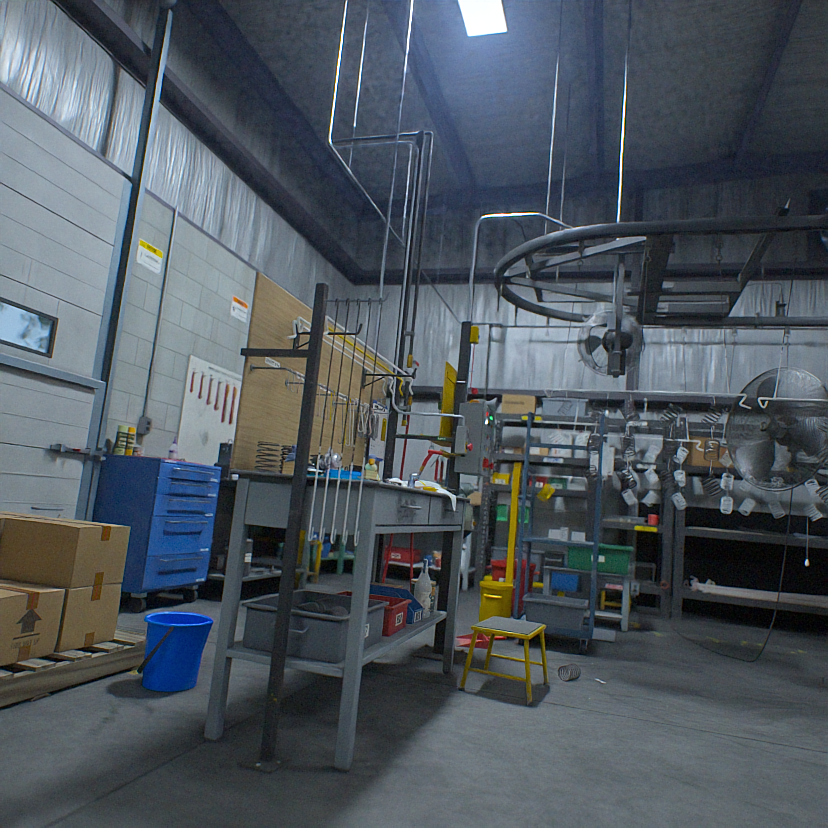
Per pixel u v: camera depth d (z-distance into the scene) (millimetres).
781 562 6465
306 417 2123
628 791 2032
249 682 2803
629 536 7130
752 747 2572
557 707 2866
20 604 2373
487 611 4285
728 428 4290
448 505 3059
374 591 2987
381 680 3031
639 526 6288
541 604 4183
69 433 3836
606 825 1788
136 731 2139
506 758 2210
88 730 2109
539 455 6674
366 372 3338
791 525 6459
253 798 1751
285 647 2042
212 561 5123
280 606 2044
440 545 7725
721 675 3835
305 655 2116
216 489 4679
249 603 2193
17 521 2710
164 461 4118
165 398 4820
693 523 6725
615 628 5201
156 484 4069
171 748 2029
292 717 2415
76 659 2510
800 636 5730
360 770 1998
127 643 2830
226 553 4807
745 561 6561
